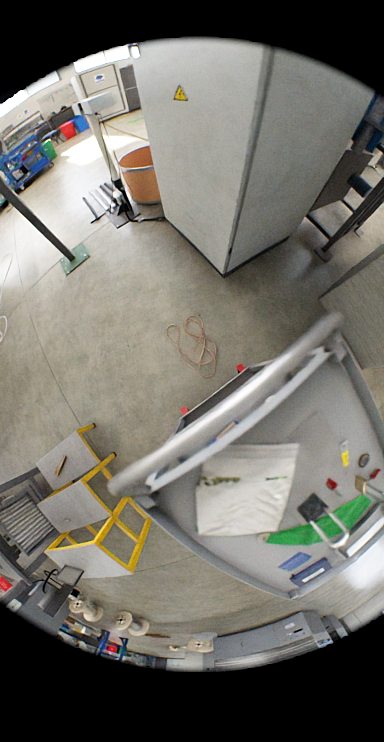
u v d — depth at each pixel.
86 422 1.053
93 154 1.417
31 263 1.200
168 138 0.430
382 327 0.738
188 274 1.150
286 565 0.258
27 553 0.381
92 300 1.141
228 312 1.120
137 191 1.085
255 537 0.281
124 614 0.657
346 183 0.795
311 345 0.208
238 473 0.295
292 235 1.188
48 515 0.599
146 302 1.132
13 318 1.143
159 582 0.869
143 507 0.261
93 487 0.999
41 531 0.643
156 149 0.535
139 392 1.073
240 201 0.520
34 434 1.038
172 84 0.152
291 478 0.286
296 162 0.399
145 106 0.288
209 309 1.123
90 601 0.724
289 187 0.543
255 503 0.285
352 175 0.685
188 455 0.590
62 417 1.055
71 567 0.377
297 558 0.261
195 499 0.296
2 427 1.038
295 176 0.481
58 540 0.519
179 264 1.159
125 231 1.201
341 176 0.678
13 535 0.410
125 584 0.848
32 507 0.744
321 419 0.306
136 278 1.152
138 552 0.532
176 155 0.502
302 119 0.195
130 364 1.091
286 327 1.108
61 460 0.832
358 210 0.667
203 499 0.288
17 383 1.082
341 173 0.641
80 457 0.836
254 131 0.243
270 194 0.543
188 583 0.870
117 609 0.726
